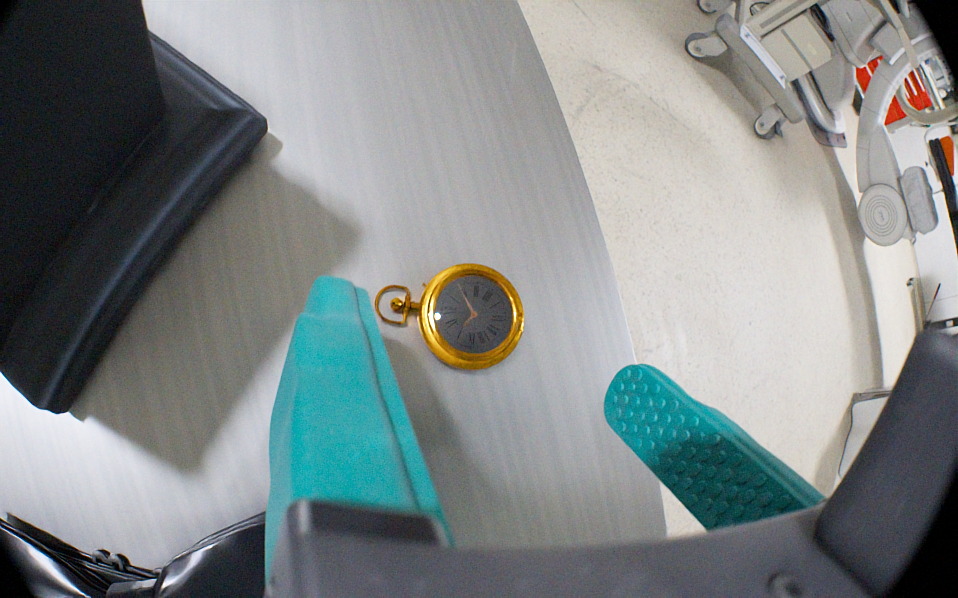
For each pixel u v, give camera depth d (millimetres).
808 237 1938
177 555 91
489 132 167
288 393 59
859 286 2202
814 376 1760
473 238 156
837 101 2177
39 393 81
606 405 133
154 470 104
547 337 160
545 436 152
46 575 67
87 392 100
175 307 116
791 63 1561
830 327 1907
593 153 1400
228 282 124
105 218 93
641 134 1514
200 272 121
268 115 136
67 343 87
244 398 119
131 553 94
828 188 2210
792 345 1699
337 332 69
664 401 113
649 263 1403
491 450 144
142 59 77
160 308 114
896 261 2790
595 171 1387
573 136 1382
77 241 89
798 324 1749
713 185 1634
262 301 127
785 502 71
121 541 94
